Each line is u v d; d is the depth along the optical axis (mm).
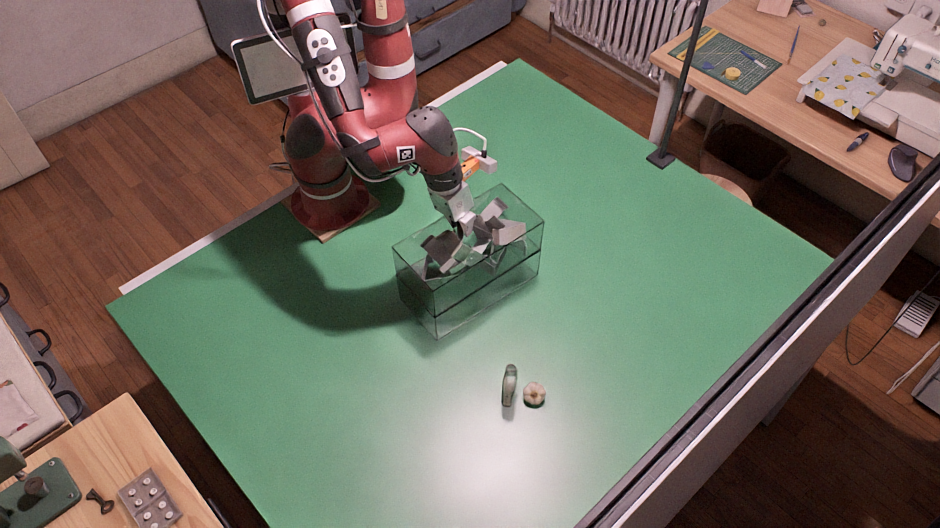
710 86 2285
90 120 3331
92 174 3119
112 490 1356
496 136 2130
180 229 2927
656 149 2077
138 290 1794
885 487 2270
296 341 1703
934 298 2709
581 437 1554
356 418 1583
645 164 2057
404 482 1495
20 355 1536
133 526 1316
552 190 1997
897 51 1988
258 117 3340
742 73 2319
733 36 2445
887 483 2278
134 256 2843
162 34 3378
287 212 1950
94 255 2847
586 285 1799
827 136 2143
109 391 2483
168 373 1652
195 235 2908
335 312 1753
